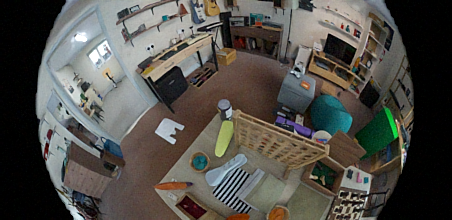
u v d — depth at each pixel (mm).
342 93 1402
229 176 385
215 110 1559
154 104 1800
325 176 279
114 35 739
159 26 1259
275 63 2181
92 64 1833
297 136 208
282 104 1368
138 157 1164
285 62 2149
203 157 437
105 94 2741
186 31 1724
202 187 365
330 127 834
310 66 1712
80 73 1371
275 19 1832
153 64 1167
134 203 696
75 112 473
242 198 312
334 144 264
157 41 1373
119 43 865
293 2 1088
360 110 1046
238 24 2099
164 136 1367
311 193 259
